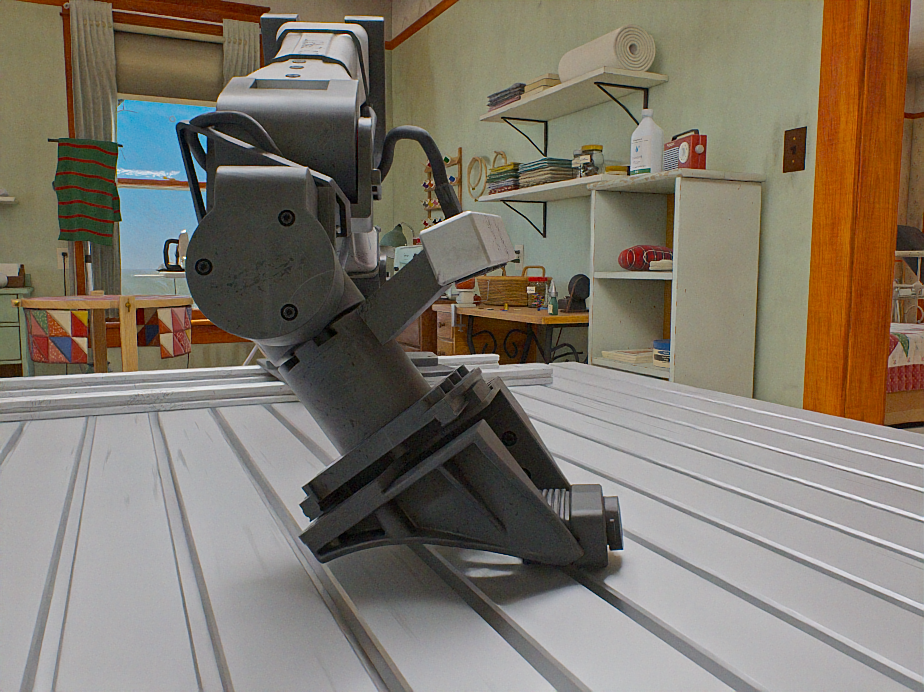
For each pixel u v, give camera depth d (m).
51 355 2.105
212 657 0.298
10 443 0.633
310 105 0.364
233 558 0.369
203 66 4.219
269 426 0.675
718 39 2.261
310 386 0.360
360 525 0.358
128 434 0.642
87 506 0.449
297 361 0.369
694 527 0.414
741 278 2.084
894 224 1.941
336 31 0.517
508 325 3.080
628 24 2.635
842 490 0.483
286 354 0.367
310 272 0.292
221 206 0.291
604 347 2.369
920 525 0.418
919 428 3.490
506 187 2.996
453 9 3.888
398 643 0.286
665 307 2.446
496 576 0.348
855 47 1.836
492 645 0.284
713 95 2.289
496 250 0.342
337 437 0.364
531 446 0.399
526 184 2.854
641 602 0.321
